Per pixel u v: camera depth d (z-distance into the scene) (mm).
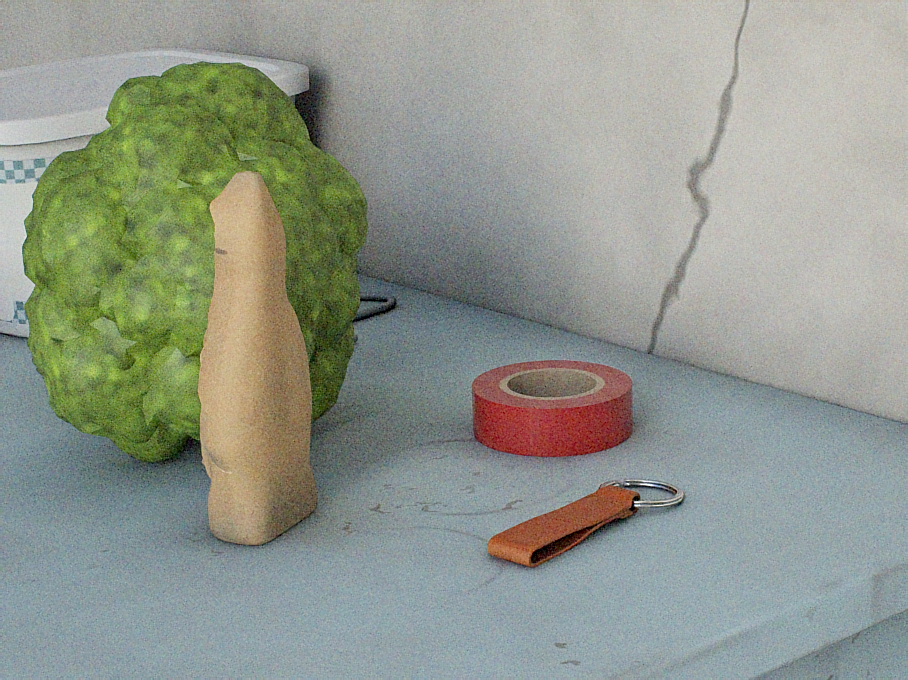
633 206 931
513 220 993
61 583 706
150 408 789
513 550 707
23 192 958
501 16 970
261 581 702
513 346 950
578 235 961
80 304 778
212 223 772
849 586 686
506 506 760
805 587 683
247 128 806
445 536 735
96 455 827
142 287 770
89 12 1238
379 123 1054
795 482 774
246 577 705
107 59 1112
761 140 867
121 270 773
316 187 807
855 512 744
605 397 814
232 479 724
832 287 854
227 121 802
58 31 1269
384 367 926
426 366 925
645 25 903
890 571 699
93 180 780
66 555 729
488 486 780
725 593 680
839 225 845
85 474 807
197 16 1155
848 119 830
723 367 909
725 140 881
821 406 856
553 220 972
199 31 1157
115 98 809
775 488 769
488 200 1003
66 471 811
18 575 713
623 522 742
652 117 911
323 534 740
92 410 783
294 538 737
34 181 958
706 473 786
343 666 637
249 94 808
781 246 870
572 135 951
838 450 805
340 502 769
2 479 804
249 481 724
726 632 652
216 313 718
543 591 686
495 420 814
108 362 778
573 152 952
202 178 780
